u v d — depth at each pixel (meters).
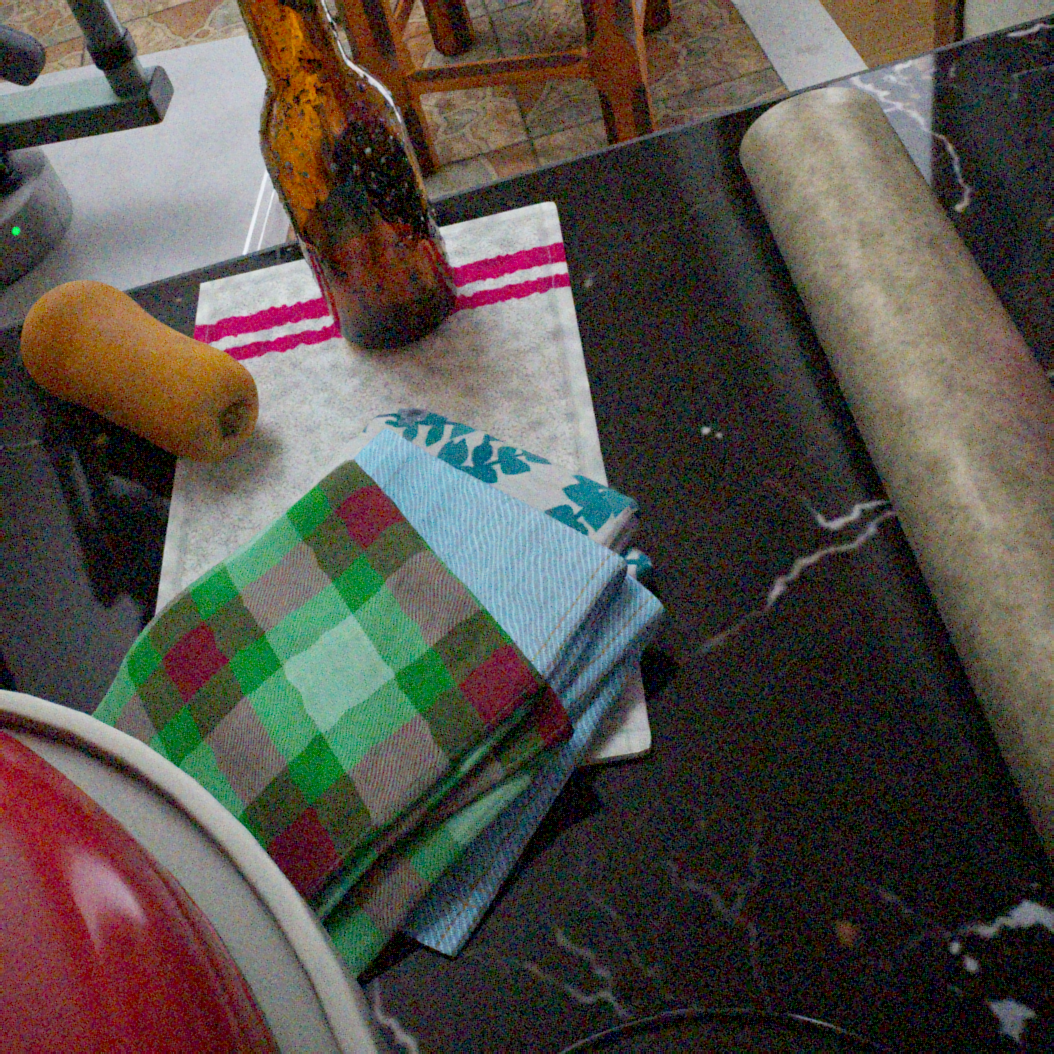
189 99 1.012
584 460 0.503
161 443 0.541
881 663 0.417
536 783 0.407
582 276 0.583
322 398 0.567
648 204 0.606
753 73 1.933
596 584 0.425
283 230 0.936
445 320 0.581
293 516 0.464
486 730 0.398
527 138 1.967
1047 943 0.349
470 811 0.395
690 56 2.003
